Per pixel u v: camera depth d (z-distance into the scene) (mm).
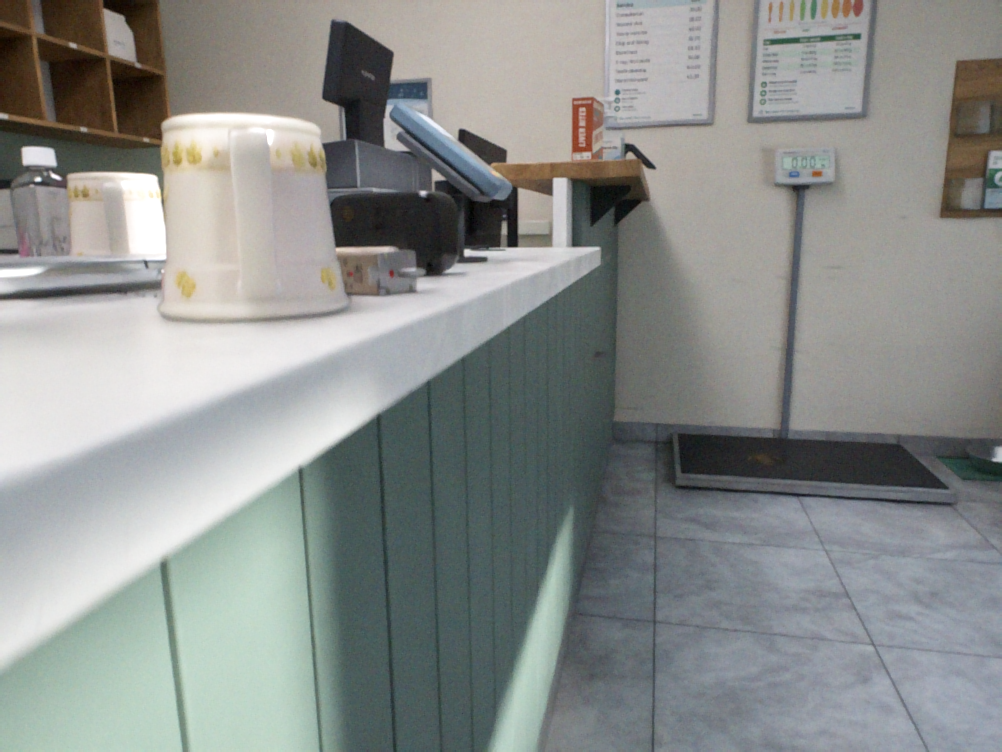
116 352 267
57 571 146
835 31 2731
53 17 2722
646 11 2859
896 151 2775
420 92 3118
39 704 203
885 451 2833
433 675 581
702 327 3069
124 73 2978
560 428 1334
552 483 1249
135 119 3099
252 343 284
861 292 2905
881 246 2854
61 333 320
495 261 940
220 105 3337
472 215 1977
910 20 2677
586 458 1888
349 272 487
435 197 654
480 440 714
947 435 2945
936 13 2655
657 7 2848
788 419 3069
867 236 2858
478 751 749
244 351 266
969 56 2660
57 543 146
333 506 387
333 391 270
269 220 326
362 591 430
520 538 955
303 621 357
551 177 1502
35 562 141
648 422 3204
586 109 1594
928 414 2944
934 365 2901
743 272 2987
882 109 2756
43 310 415
